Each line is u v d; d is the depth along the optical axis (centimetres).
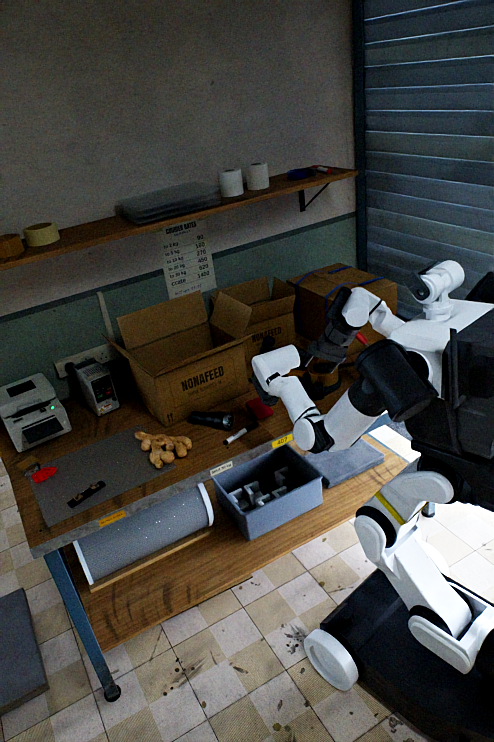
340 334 161.1
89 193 188.5
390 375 108.2
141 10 174.2
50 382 208.7
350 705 177.8
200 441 177.1
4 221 179.4
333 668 181.4
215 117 198.8
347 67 215.7
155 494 159.0
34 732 184.1
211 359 184.8
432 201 206.7
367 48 207.2
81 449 182.3
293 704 180.5
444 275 118.5
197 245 215.1
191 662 198.0
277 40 198.5
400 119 204.9
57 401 190.8
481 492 128.3
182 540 217.6
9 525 273.8
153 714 183.9
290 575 224.9
